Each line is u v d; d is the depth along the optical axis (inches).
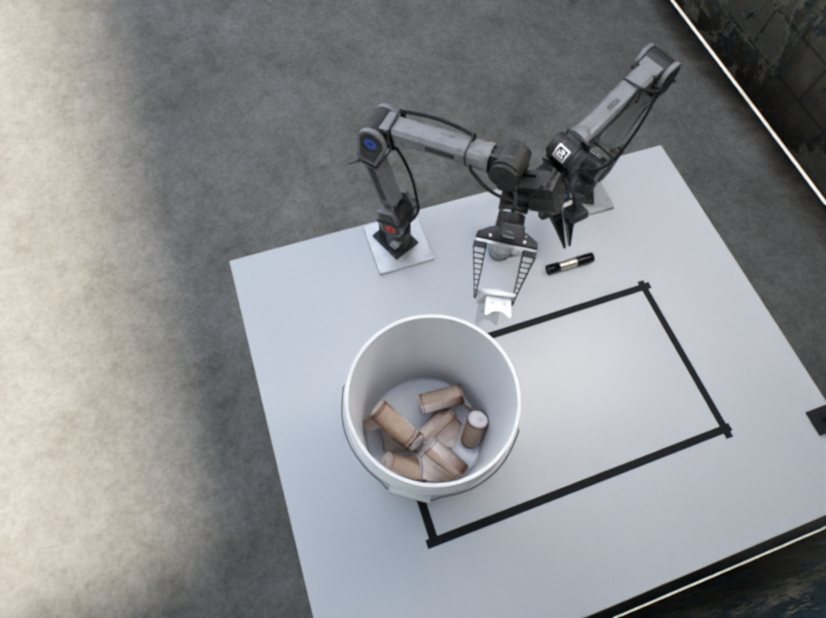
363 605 43.53
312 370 51.28
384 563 44.82
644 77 45.56
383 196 48.72
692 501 47.70
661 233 58.93
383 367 44.20
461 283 55.58
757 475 48.81
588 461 48.78
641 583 44.90
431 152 40.48
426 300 54.66
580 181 57.05
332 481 47.30
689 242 58.59
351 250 56.67
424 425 47.97
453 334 40.85
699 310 55.32
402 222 51.22
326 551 45.03
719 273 57.17
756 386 52.23
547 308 54.79
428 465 45.72
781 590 59.16
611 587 44.70
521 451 48.93
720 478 48.59
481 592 44.21
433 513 46.54
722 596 64.85
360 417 43.61
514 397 37.37
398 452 48.26
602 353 53.04
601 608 44.05
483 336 38.56
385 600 43.73
